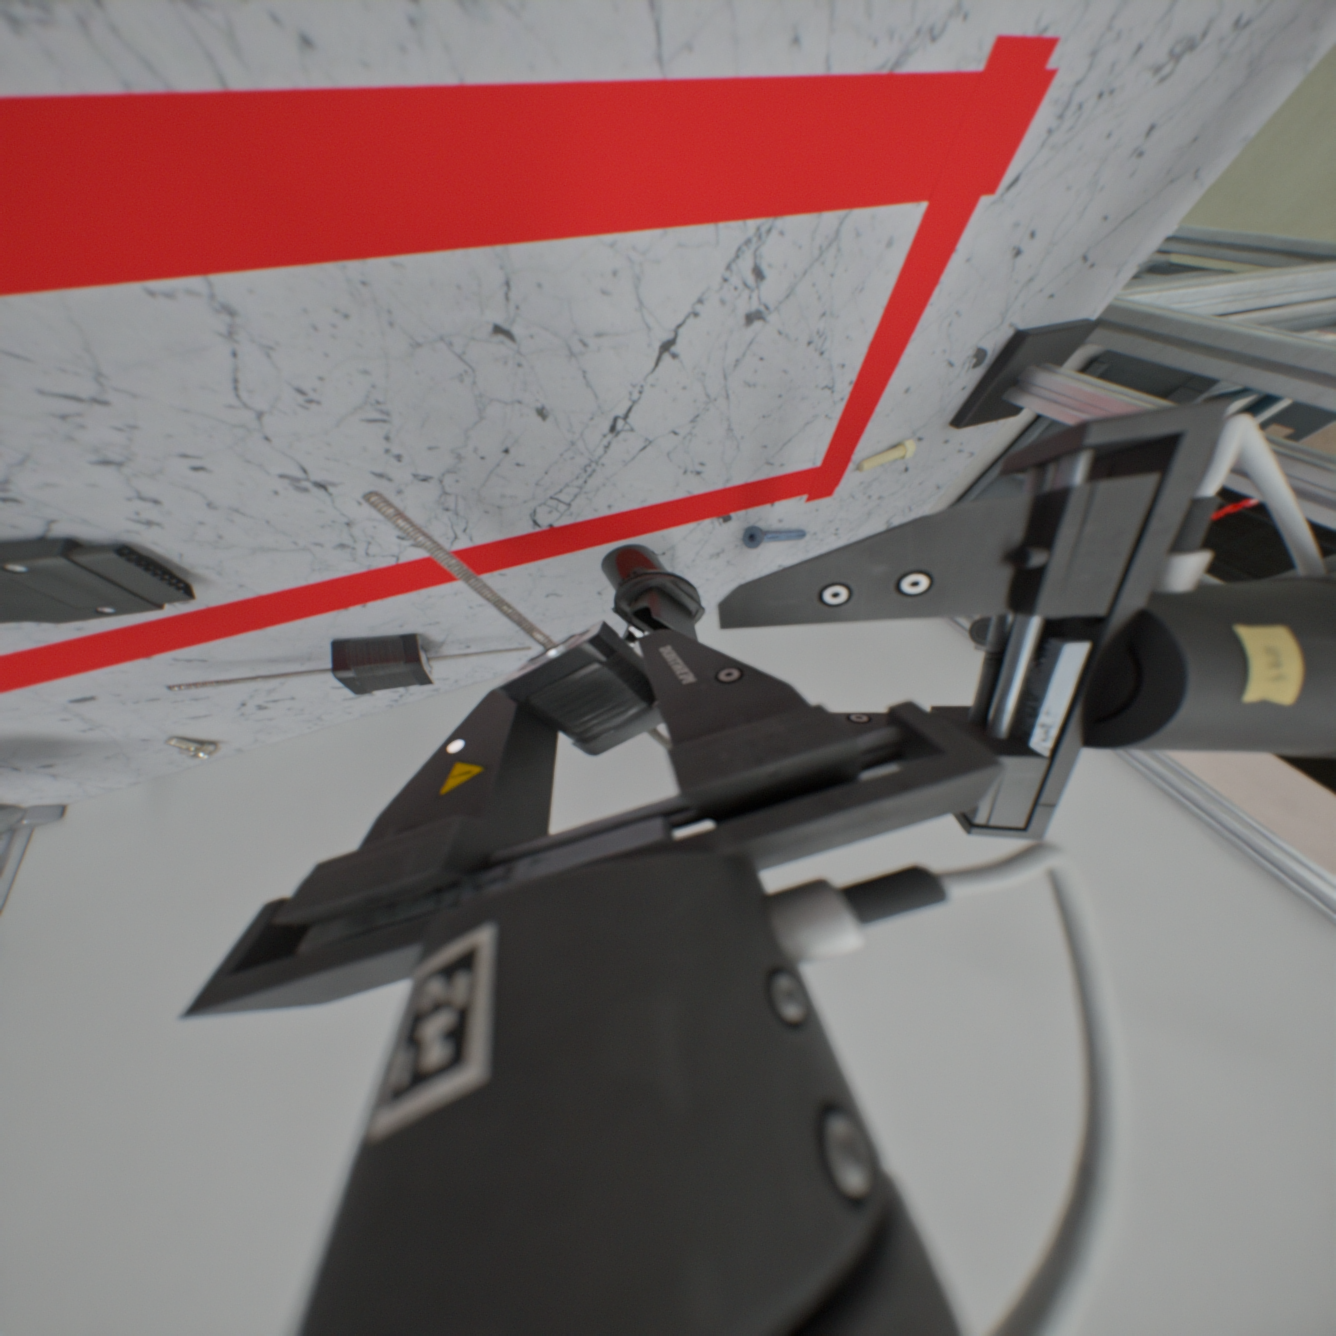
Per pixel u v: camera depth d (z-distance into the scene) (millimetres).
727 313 146
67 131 75
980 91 115
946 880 51
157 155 80
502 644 314
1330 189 976
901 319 174
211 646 207
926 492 334
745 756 62
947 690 350
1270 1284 172
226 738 296
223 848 282
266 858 278
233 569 170
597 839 64
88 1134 203
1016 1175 190
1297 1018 222
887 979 234
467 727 110
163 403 114
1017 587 80
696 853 52
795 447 226
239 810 298
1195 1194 186
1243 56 130
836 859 272
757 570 356
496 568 229
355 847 281
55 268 88
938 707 125
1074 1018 223
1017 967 237
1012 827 111
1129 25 113
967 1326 167
